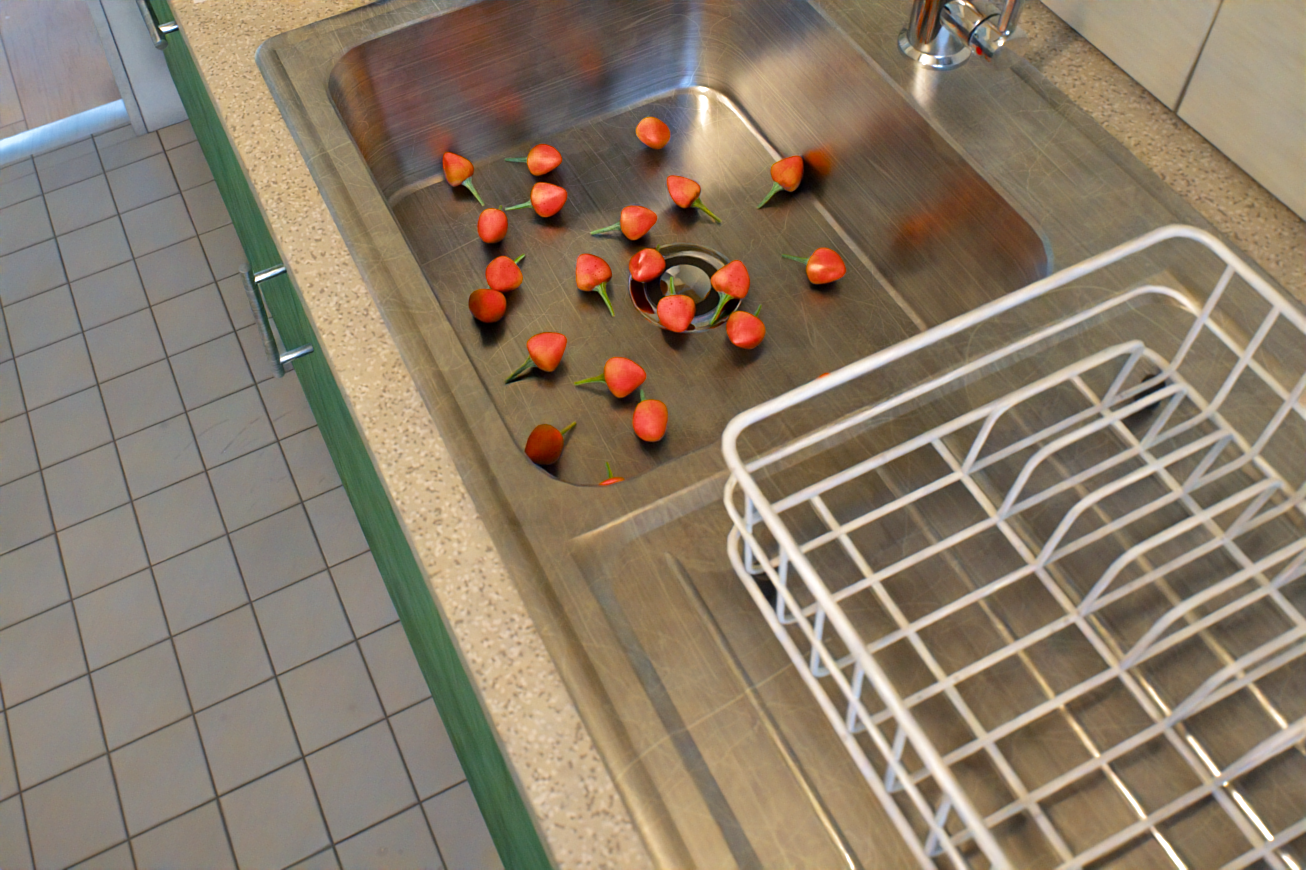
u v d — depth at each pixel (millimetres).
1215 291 725
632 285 1086
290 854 1481
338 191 949
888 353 682
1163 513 744
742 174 1162
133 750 1573
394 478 791
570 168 1182
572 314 1072
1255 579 694
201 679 1626
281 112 1014
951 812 647
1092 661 691
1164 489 754
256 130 1004
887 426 795
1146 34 941
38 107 2362
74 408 1914
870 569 733
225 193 1868
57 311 2039
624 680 696
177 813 1520
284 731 1575
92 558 1748
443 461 797
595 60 1181
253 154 987
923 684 690
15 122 2339
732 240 1112
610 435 992
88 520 1787
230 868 1476
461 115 1155
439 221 1151
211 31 1088
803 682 695
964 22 939
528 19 1121
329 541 1740
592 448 986
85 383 1942
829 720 681
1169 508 746
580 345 1050
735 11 1167
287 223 937
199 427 1876
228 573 1719
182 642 1660
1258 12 844
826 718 681
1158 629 621
